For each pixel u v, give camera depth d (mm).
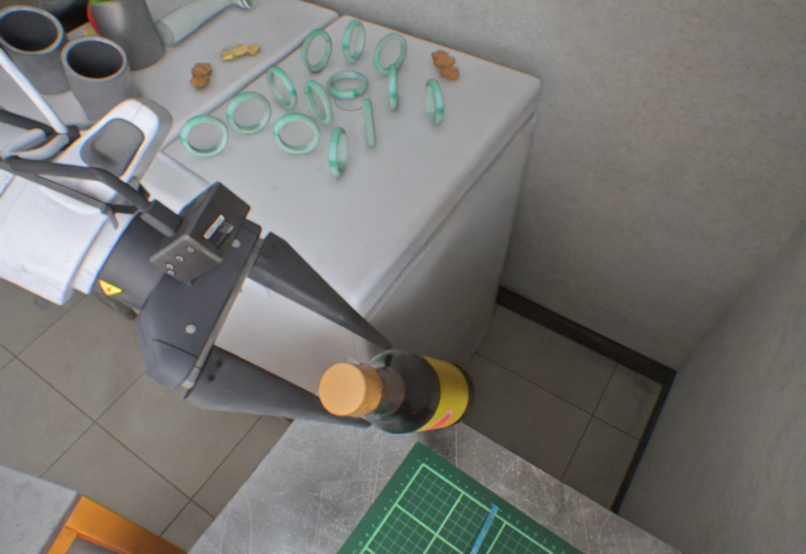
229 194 290
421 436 600
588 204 1287
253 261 374
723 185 1060
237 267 350
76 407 1606
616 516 548
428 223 804
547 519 548
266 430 1552
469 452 589
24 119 275
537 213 1400
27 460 1516
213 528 551
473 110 928
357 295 716
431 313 1041
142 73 1019
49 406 1610
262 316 972
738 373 935
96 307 1813
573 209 1324
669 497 960
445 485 566
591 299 1519
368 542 537
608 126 1113
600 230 1323
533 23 1046
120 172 285
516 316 1752
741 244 1130
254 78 1015
